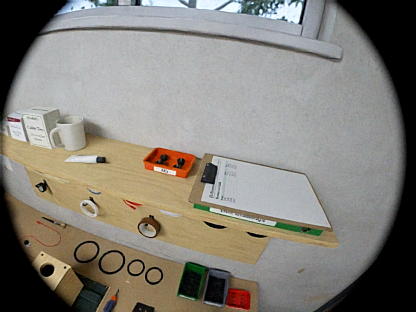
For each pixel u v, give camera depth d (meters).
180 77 0.499
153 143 0.624
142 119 0.587
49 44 0.518
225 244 0.778
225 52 0.446
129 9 0.513
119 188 0.434
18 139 0.549
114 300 0.728
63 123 0.542
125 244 1.003
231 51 0.442
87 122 0.640
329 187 0.565
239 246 0.766
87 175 0.456
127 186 0.444
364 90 0.411
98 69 0.533
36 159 0.476
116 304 0.732
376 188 0.529
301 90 0.450
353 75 0.402
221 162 0.542
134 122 0.599
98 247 0.968
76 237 0.991
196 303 0.797
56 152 0.523
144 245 0.960
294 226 0.378
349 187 0.549
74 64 0.539
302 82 0.441
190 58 0.469
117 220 0.863
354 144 0.482
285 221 0.367
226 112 0.520
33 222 0.998
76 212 0.961
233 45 0.434
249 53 0.436
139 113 0.579
